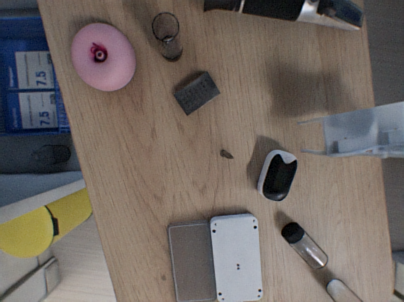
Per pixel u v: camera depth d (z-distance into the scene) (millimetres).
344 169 282
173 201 289
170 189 287
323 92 272
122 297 305
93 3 262
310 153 280
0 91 787
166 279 301
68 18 265
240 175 284
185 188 287
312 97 273
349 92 271
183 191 287
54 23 265
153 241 295
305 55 267
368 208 288
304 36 265
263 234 293
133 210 291
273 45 266
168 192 288
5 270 920
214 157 282
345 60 267
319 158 281
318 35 264
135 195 288
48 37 267
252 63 269
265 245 295
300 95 272
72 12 264
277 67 269
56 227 811
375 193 285
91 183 287
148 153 282
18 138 812
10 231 779
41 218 790
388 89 1089
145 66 270
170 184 286
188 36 266
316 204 288
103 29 226
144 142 280
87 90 274
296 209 289
